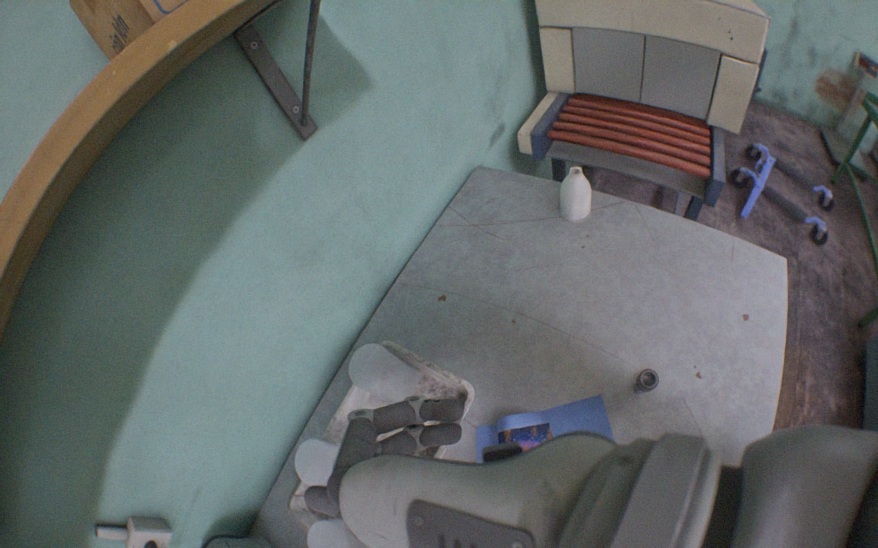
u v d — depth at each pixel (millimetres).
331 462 496
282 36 274
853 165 1013
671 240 540
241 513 449
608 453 74
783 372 959
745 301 445
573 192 549
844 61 862
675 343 455
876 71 644
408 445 178
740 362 405
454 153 687
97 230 182
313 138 388
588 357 485
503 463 90
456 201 720
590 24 610
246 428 436
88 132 60
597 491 62
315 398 569
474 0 513
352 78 394
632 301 508
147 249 242
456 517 78
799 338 987
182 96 213
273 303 430
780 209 1294
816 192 1258
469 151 734
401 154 551
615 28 585
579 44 676
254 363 426
